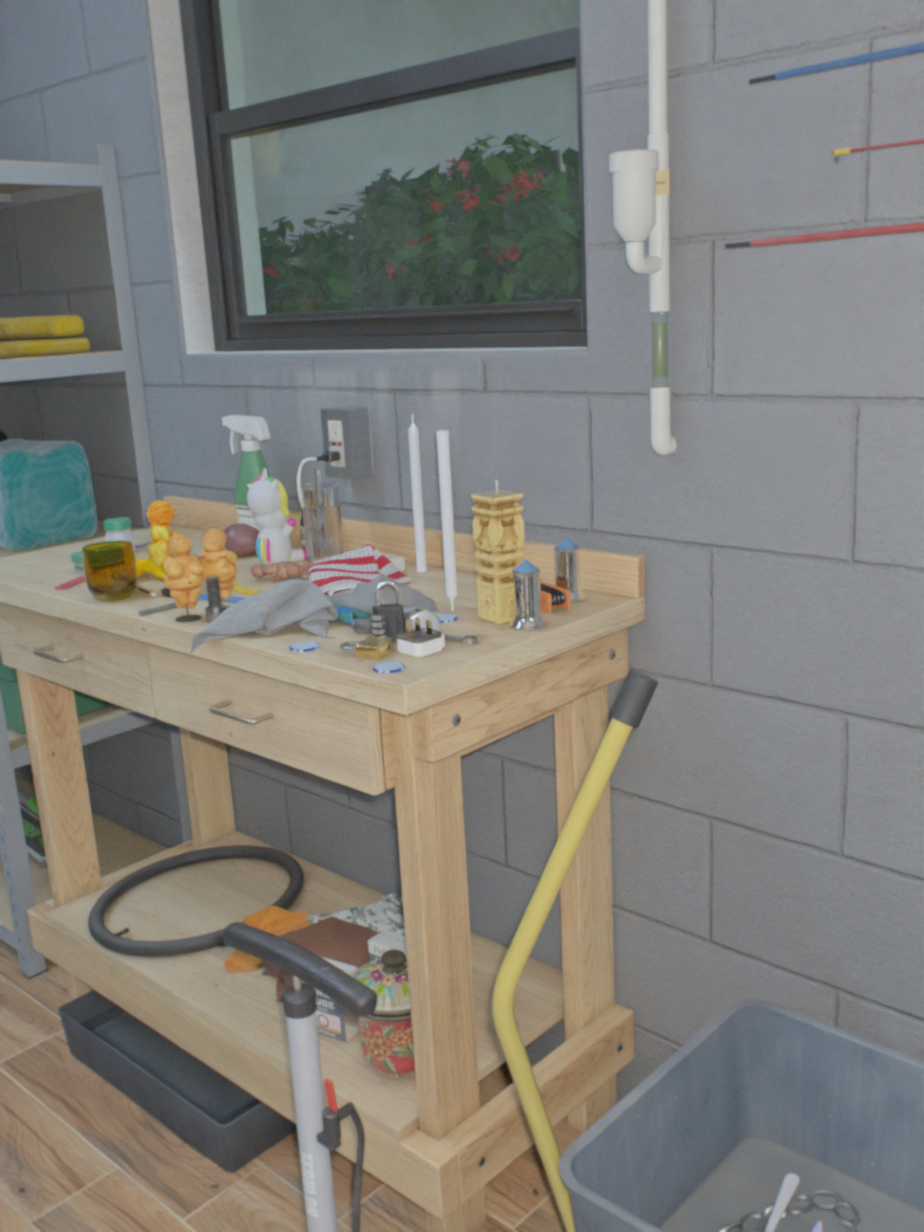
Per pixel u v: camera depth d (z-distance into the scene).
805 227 1.424
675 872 1.788
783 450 1.510
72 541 2.461
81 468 2.453
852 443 1.445
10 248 2.706
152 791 2.830
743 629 1.610
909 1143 1.444
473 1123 1.665
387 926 2.123
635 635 1.738
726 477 1.575
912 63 1.299
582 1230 1.276
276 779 2.460
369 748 1.481
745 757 1.655
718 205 1.494
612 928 1.893
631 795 1.813
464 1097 1.667
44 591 1.930
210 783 2.535
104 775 2.980
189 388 2.356
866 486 1.445
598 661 1.694
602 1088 1.940
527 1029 1.842
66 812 2.288
